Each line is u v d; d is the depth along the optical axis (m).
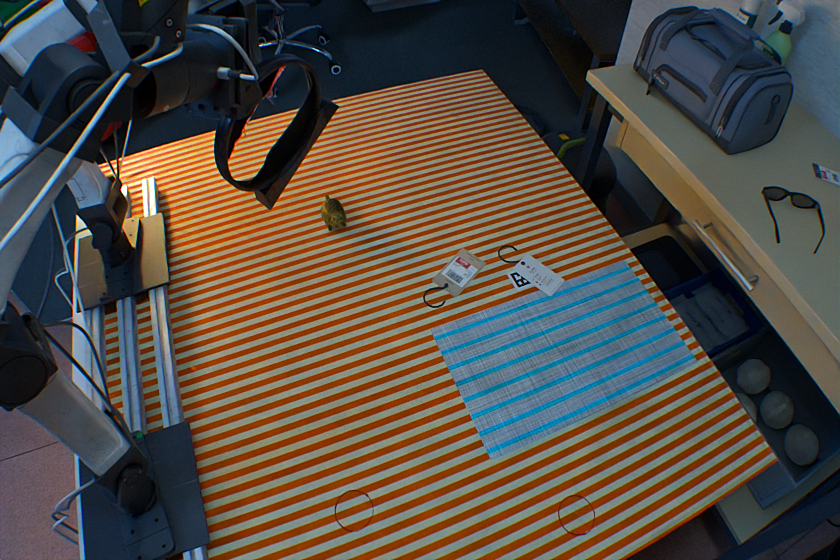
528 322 0.996
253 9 0.649
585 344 0.968
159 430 0.816
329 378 0.922
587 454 0.844
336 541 0.761
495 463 0.836
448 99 1.423
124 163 1.262
